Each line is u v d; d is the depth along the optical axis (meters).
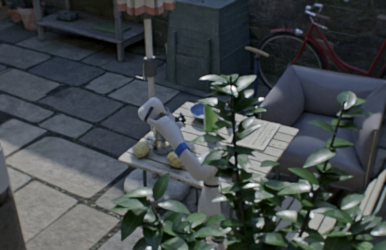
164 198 3.338
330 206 1.374
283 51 4.994
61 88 4.913
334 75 3.403
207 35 4.605
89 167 3.756
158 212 3.311
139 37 5.611
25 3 6.275
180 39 4.784
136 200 1.092
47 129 4.238
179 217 1.148
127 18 5.900
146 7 2.763
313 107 3.434
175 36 4.772
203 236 1.324
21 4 6.366
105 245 3.046
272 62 5.114
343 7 4.483
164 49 5.763
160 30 5.719
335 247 1.177
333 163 3.007
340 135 3.172
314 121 1.327
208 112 2.626
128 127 4.256
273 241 1.381
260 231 1.494
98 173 3.689
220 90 1.319
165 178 1.121
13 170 3.725
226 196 1.386
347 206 1.183
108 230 3.162
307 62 4.904
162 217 3.267
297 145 3.117
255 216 1.488
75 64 5.413
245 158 1.417
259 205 1.526
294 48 4.915
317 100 3.401
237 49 4.879
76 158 3.859
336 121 1.371
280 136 2.730
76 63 5.436
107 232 3.146
